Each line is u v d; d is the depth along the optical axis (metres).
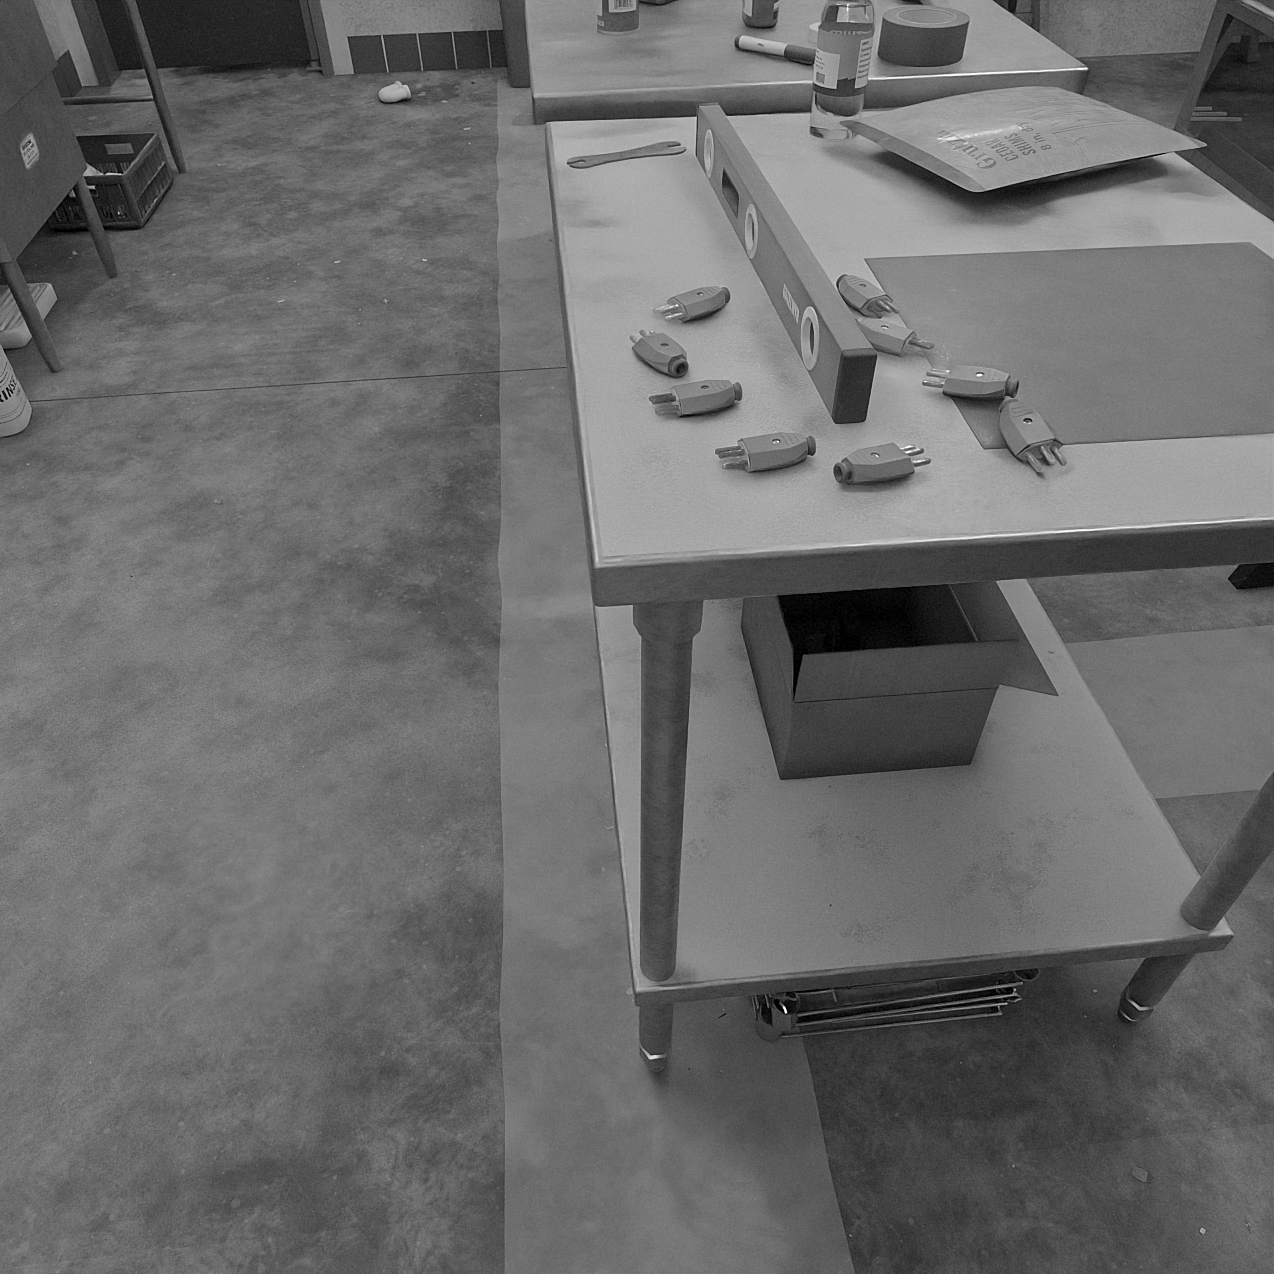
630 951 1.157
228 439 2.402
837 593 1.520
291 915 1.491
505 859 1.554
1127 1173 1.224
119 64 4.417
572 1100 1.295
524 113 4.066
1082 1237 1.175
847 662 1.180
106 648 1.900
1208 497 0.710
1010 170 1.073
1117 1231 1.179
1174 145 1.143
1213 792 1.625
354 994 1.402
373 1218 1.200
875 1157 1.241
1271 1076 1.304
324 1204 1.212
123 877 1.542
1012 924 1.180
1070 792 1.319
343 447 2.370
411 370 2.620
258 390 2.560
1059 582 1.994
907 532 0.682
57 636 1.925
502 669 1.845
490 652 1.877
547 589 2.000
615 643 1.523
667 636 0.754
